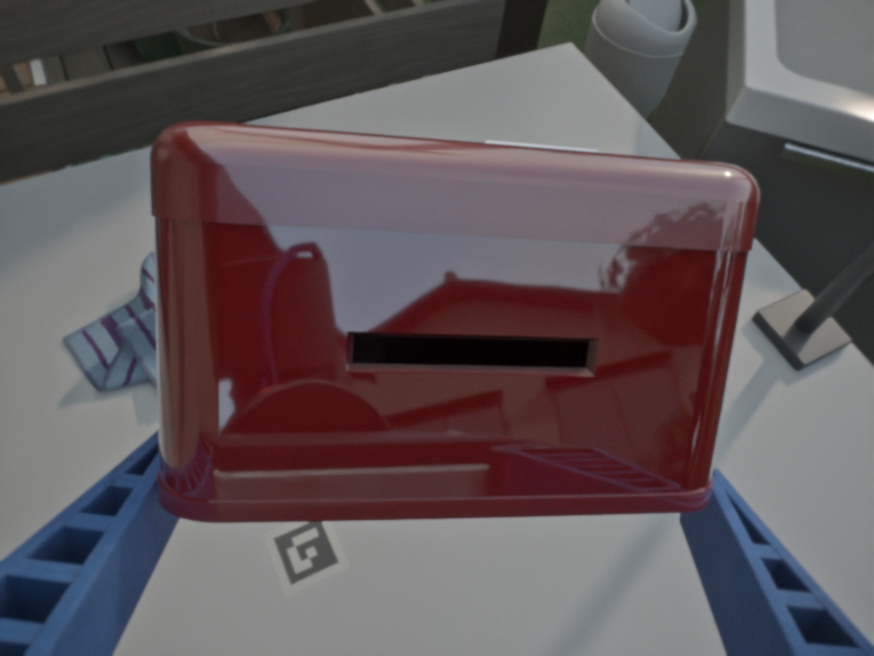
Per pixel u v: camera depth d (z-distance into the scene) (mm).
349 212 93
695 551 127
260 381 97
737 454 491
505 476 107
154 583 409
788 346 535
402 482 104
